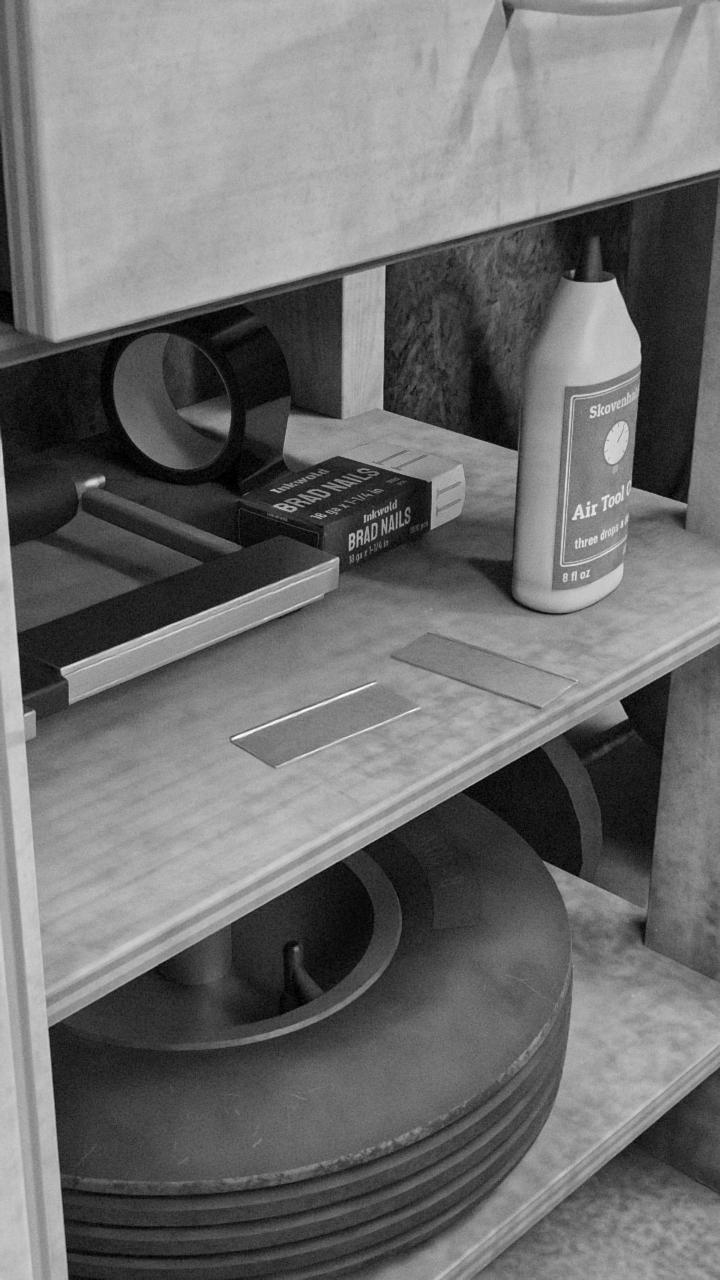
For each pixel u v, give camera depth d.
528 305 1.400
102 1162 0.785
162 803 0.708
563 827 1.270
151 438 1.028
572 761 1.271
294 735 0.756
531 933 0.926
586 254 0.814
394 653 0.825
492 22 0.566
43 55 0.447
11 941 0.366
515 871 0.976
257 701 0.785
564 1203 1.097
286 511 0.902
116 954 0.622
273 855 0.676
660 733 1.264
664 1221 1.085
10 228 0.475
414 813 0.728
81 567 0.911
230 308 0.997
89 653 0.752
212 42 0.486
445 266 1.312
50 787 0.718
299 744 0.749
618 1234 1.075
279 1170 0.786
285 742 0.750
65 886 0.656
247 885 0.663
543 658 0.825
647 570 0.915
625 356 0.828
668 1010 1.026
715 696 0.985
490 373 1.391
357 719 0.769
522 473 0.845
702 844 1.025
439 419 1.362
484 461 1.053
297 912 1.006
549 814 1.274
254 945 0.983
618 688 0.817
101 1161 0.785
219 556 0.868
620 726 1.432
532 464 0.838
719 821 1.011
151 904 0.646
